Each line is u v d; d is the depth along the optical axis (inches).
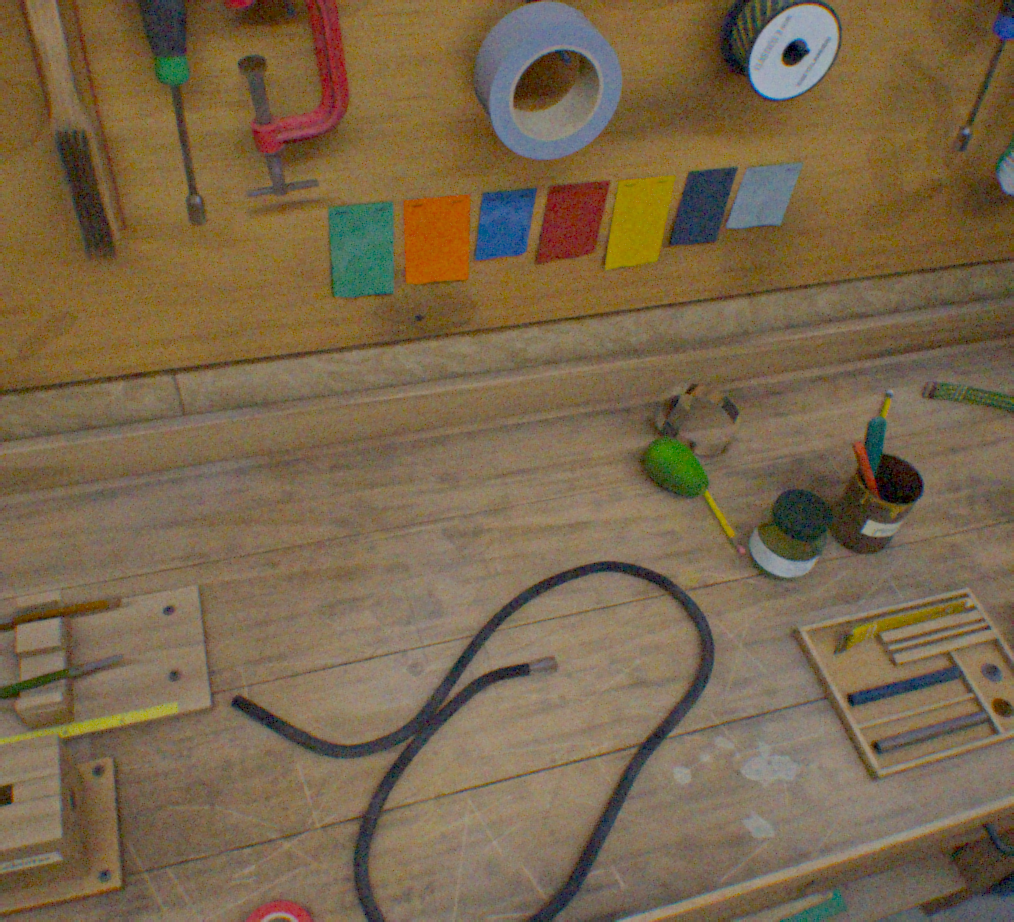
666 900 34.55
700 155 39.70
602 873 34.95
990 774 38.77
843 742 39.12
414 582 42.03
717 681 40.37
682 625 41.94
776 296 48.98
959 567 45.40
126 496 43.58
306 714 37.77
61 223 33.86
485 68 31.70
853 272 48.05
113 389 41.19
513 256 40.85
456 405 46.99
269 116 31.27
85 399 41.17
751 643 41.66
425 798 36.12
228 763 36.27
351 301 40.18
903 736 38.75
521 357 46.91
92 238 32.88
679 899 34.61
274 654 39.26
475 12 32.39
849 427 50.63
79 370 38.91
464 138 35.89
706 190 41.16
